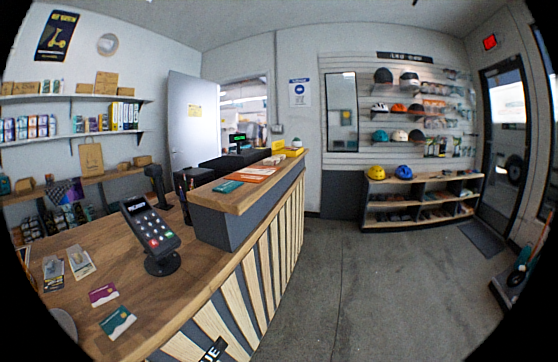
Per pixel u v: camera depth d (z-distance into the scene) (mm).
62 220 357
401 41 1471
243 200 358
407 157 1616
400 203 1427
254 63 2180
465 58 1069
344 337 439
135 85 1411
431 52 1322
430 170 1516
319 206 2070
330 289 896
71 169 656
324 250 1405
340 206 1956
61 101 499
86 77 752
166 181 1939
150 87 1636
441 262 714
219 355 170
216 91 2428
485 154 969
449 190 1331
